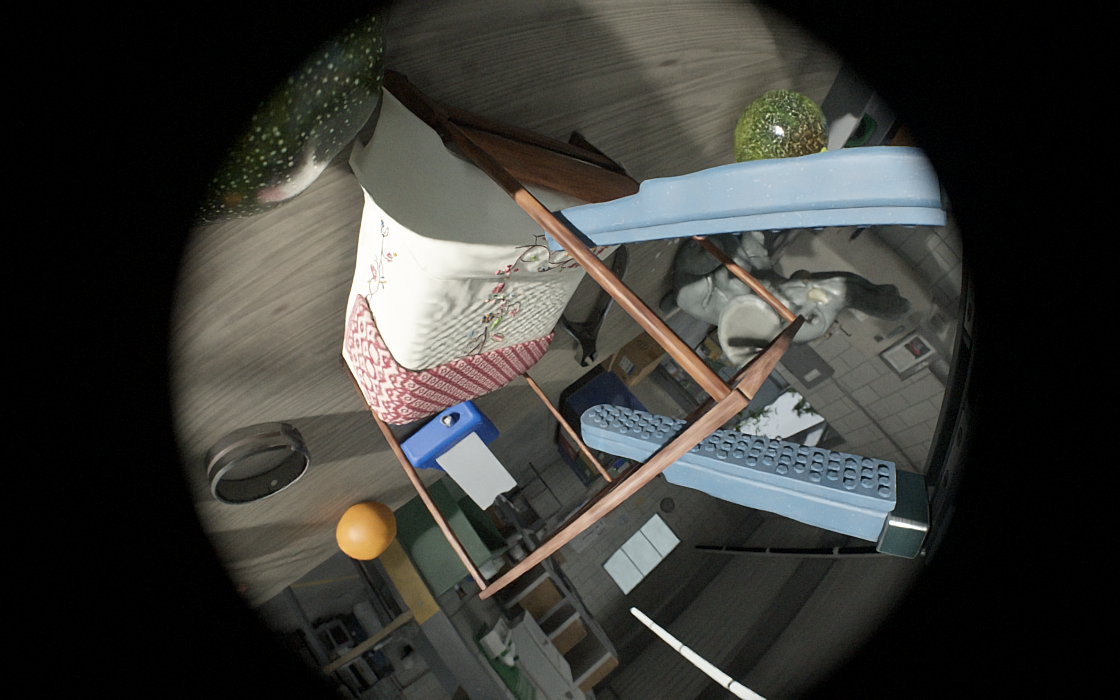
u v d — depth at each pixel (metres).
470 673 1.284
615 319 0.540
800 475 0.089
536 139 0.151
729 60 0.247
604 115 0.218
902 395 2.960
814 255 2.404
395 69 0.125
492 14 0.130
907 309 0.363
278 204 0.066
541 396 0.290
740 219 0.074
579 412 3.612
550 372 0.525
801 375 3.719
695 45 0.214
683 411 6.428
